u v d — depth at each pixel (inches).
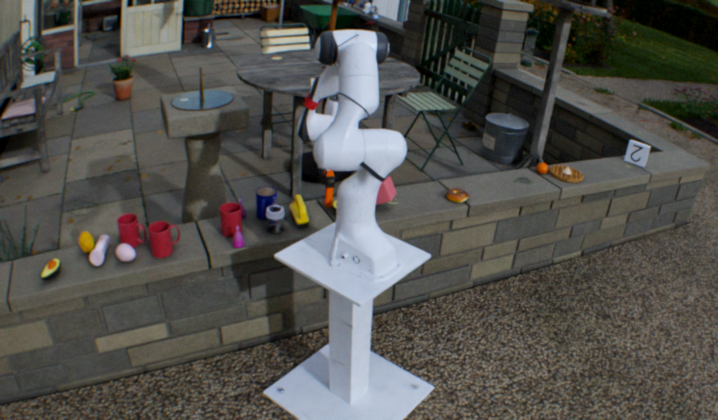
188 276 67.67
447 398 78.52
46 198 107.74
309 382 75.19
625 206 123.13
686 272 122.74
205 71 215.88
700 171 135.89
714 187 177.15
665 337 99.77
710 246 136.93
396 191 92.31
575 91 256.39
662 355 94.91
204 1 251.90
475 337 91.67
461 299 100.20
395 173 151.19
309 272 59.84
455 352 87.59
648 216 131.84
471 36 192.83
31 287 52.26
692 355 96.04
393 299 93.90
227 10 330.03
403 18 275.76
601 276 115.09
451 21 201.41
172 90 188.99
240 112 78.47
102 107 165.55
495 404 79.04
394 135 58.07
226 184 130.11
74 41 203.72
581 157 164.69
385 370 80.53
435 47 227.17
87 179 119.69
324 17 243.88
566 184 107.01
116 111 163.52
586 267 117.25
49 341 56.37
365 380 74.61
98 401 61.13
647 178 121.40
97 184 118.51
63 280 55.35
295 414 69.47
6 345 51.43
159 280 64.94
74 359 60.46
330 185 81.80
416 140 175.21
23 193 107.11
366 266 60.96
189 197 84.20
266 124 141.28
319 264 61.51
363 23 260.08
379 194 83.92
